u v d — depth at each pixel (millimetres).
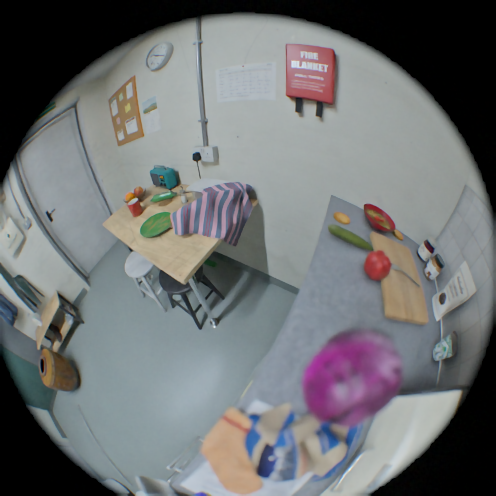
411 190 354
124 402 764
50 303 778
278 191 772
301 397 227
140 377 929
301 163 596
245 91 406
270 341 1139
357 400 108
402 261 377
